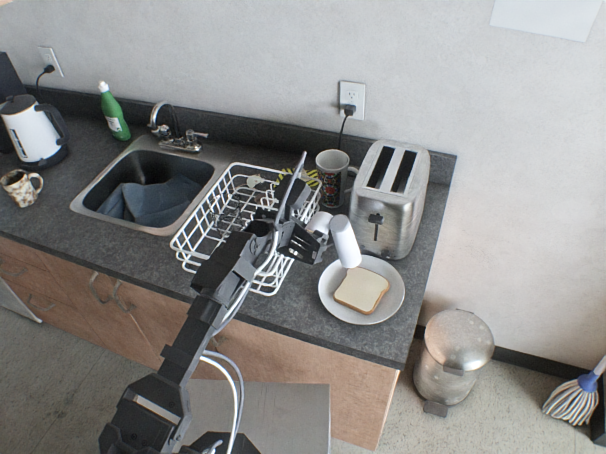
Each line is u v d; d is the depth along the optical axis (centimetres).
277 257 114.4
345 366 111.7
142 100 154.6
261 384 107.2
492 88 106.5
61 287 153.2
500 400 173.3
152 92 150.0
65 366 193.1
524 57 98.2
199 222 114.9
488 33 97.6
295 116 135.6
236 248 68.5
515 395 174.2
